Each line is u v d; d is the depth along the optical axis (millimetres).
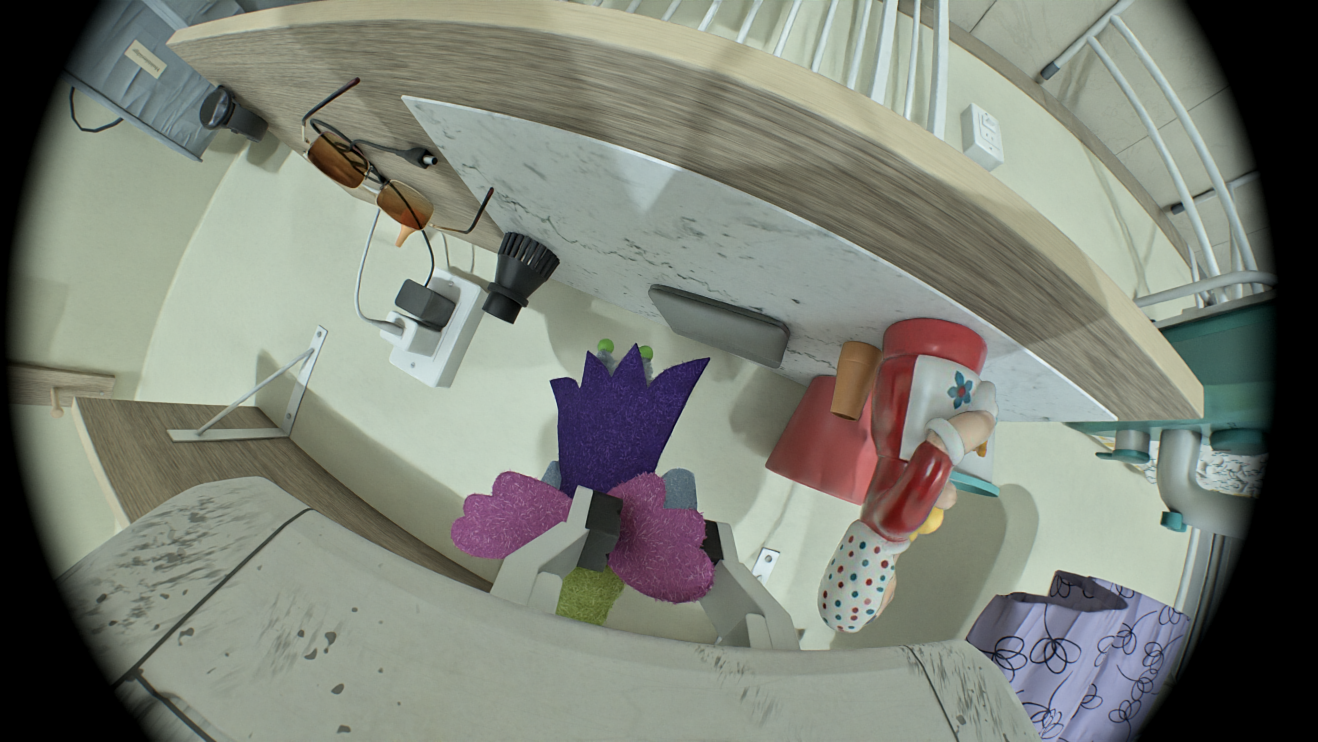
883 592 110
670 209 152
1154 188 430
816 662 52
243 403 347
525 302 285
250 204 410
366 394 354
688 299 241
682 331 330
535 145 142
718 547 89
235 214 408
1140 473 322
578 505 90
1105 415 108
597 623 95
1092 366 91
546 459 345
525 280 277
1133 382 80
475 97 123
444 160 193
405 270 383
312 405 350
